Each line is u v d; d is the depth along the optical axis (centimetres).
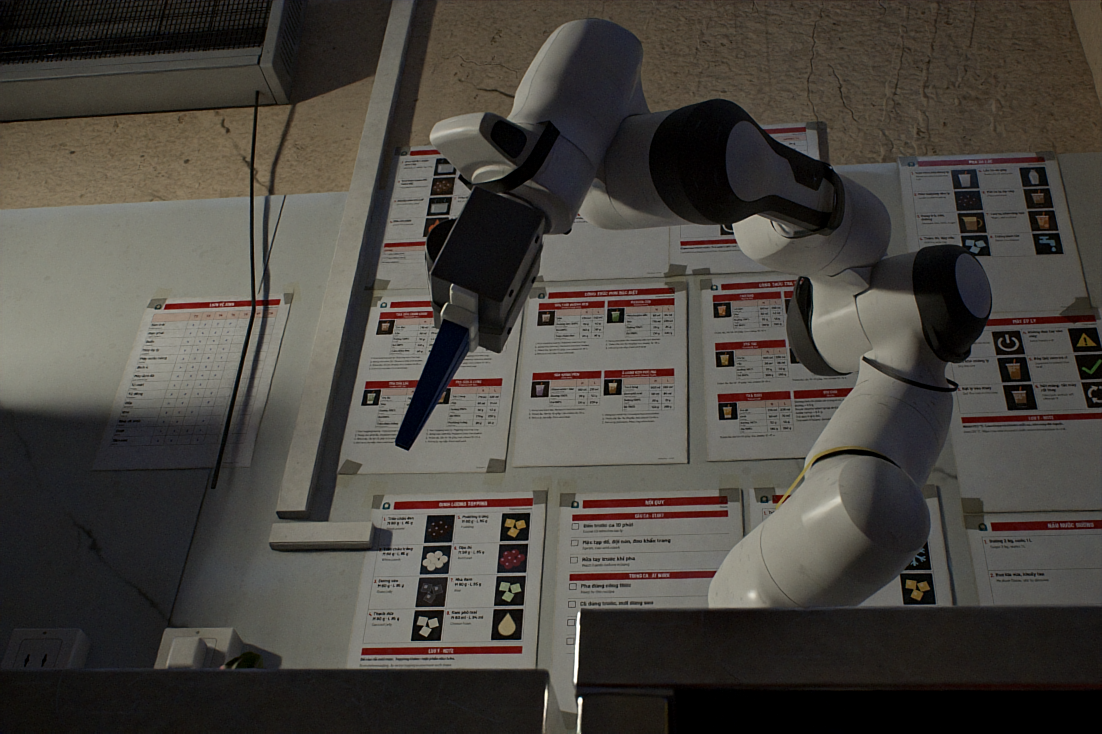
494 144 97.7
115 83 210.3
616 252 182.2
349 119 209.3
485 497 159.0
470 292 95.4
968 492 150.7
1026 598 141.4
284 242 192.5
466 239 96.8
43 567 161.1
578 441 162.5
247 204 198.9
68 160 211.9
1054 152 183.6
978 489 150.8
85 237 198.9
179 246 194.9
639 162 105.3
